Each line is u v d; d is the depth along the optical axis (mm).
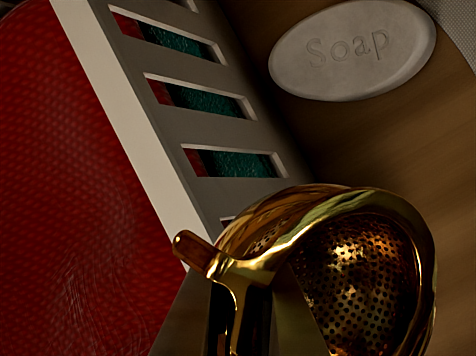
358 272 273
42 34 528
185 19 475
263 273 215
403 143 511
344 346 260
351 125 524
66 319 561
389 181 516
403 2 478
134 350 516
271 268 216
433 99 503
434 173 504
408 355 255
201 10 511
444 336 505
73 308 555
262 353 214
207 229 320
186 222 322
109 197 533
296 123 539
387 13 483
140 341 516
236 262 209
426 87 504
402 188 512
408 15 475
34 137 564
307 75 504
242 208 397
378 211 230
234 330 215
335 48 500
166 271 503
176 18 462
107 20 378
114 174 520
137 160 330
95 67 336
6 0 631
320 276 263
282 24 540
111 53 333
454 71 497
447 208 501
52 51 528
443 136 501
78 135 530
